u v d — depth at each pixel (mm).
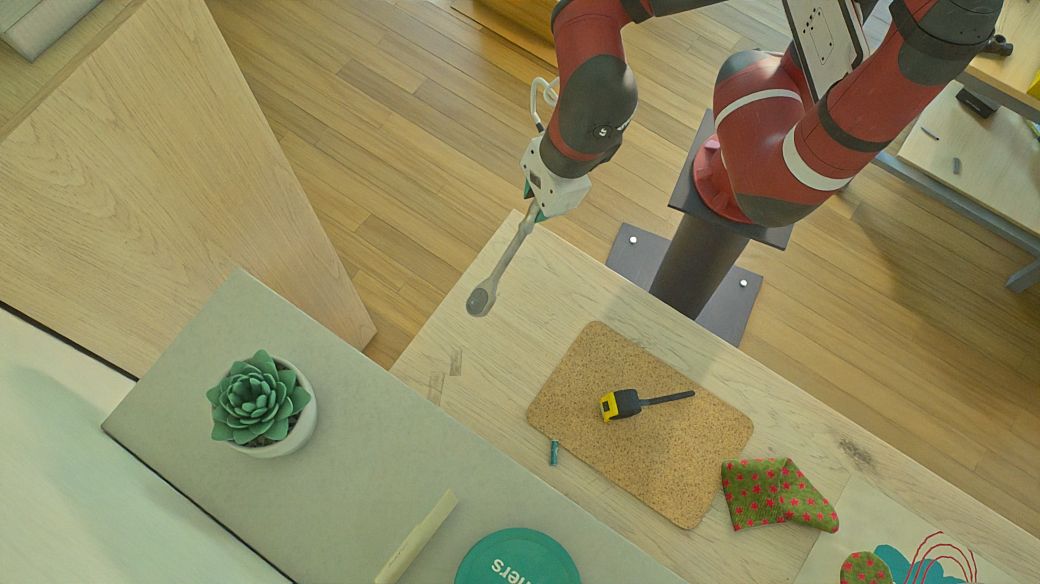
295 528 689
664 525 1325
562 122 996
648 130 2611
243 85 1199
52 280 1081
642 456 1360
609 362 1415
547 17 2613
